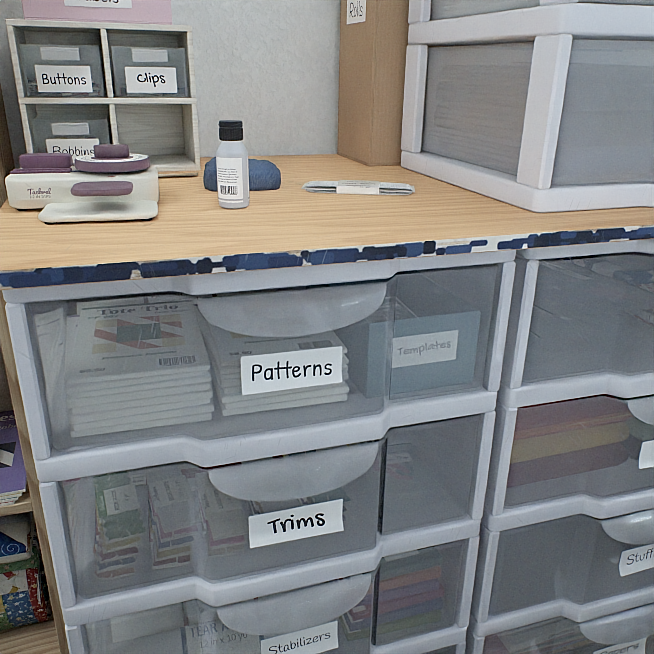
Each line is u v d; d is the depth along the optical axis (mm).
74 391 679
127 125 1094
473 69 890
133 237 615
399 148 1086
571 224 691
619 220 712
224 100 1155
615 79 752
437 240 626
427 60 1045
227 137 715
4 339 893
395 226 672
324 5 1147
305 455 954
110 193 664
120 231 636
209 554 805
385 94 1045
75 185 683
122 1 908
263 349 761
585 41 820
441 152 1041
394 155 1088
